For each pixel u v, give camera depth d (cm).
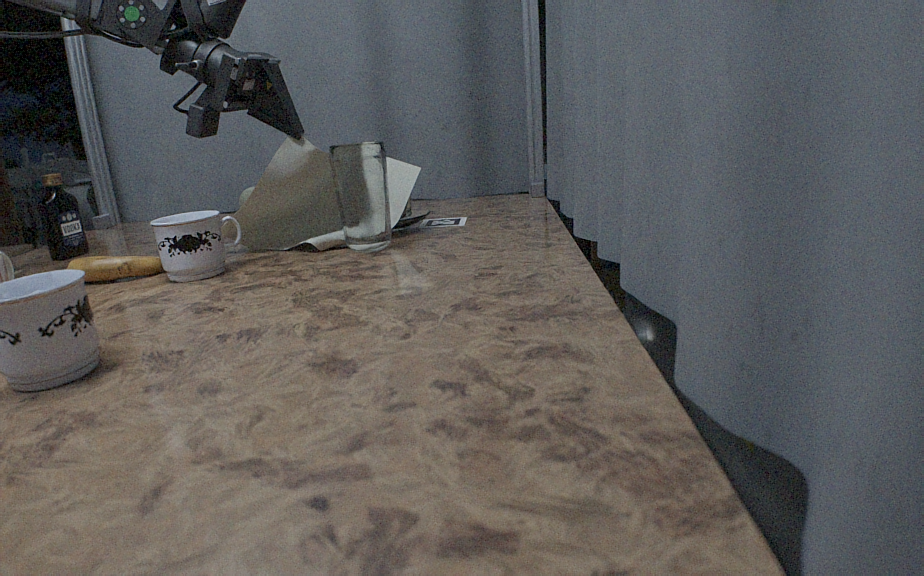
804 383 23.5
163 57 67.7
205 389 36.8
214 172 118.8
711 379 28.9
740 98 23.3
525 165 116.7
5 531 23.1
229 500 25.3
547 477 25.6
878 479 14.3
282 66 110.4
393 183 81.1
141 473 27.6
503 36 108.4
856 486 15.2
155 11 63.3
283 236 82.1
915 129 12.1
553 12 91.5
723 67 24.3
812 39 19.7
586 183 68.8
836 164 20.0
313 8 107.4
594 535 21.8
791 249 22.8
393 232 84.9
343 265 67.0
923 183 12.1
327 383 36.5
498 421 30.6
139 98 111.6
